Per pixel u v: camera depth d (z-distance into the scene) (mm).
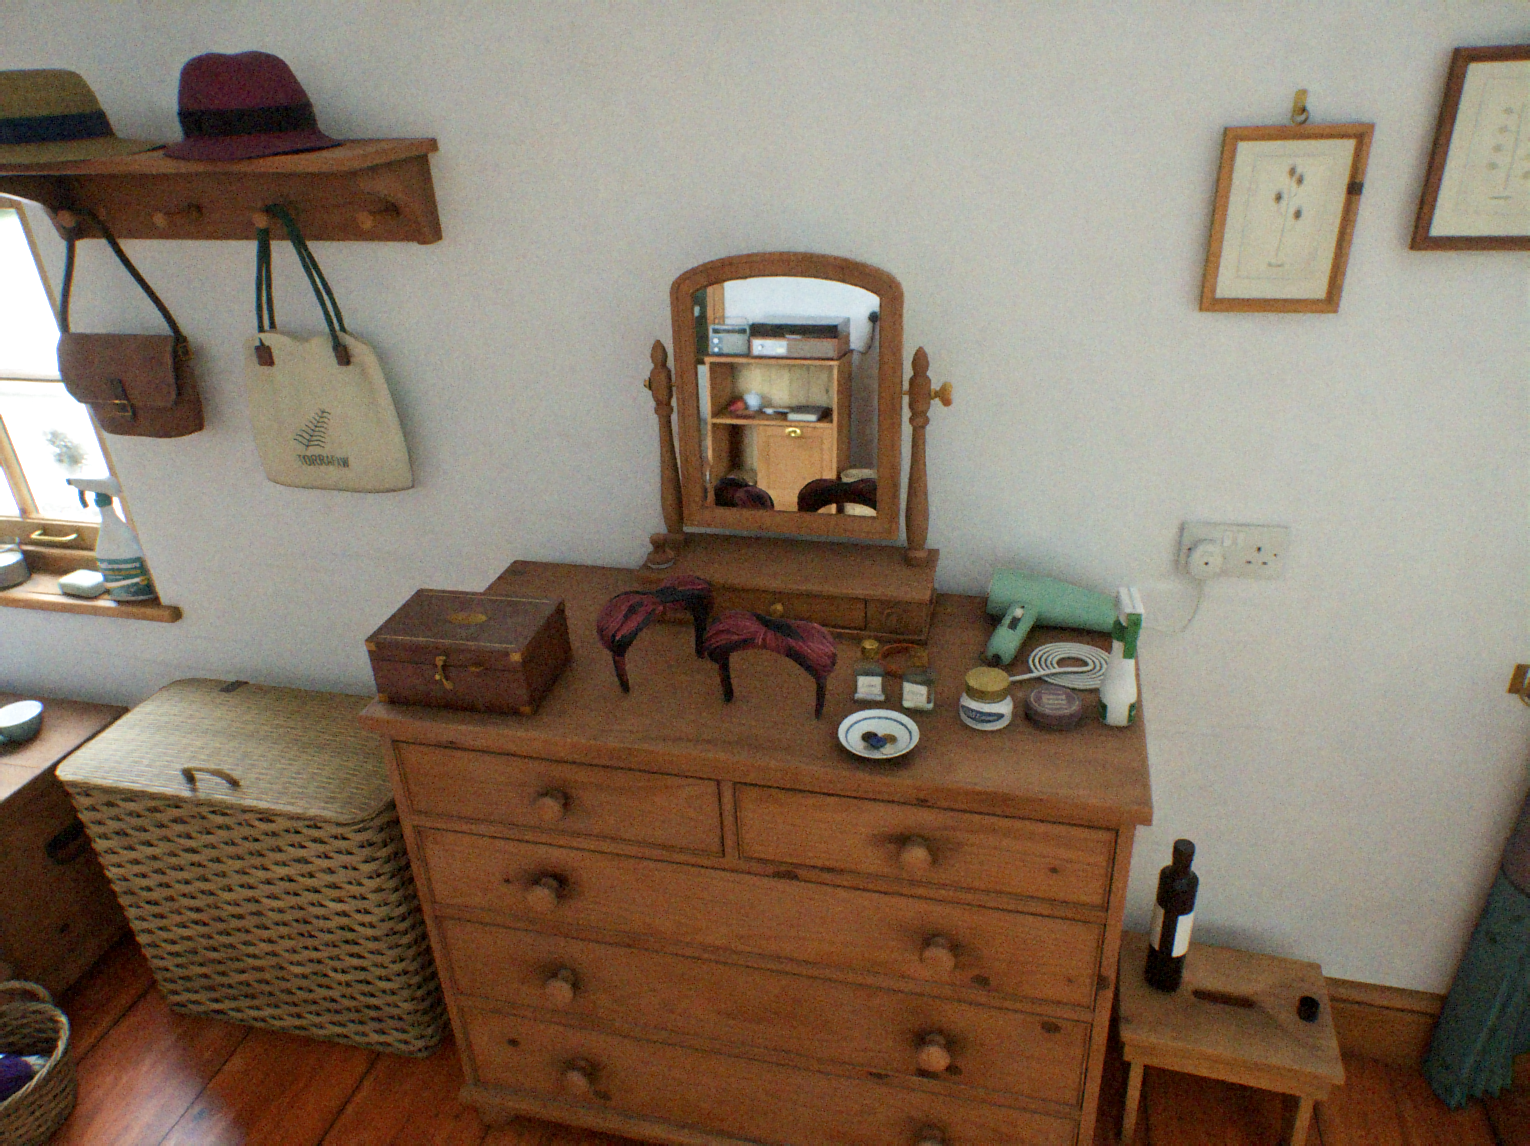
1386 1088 1933
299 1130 1946
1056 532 1685
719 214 1585
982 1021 1513
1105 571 1696
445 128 1625
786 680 1541
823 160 1515
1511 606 1571
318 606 2125
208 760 1906
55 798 2151
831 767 1359
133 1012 2198
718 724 1452
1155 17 1345
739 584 1635
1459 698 1653
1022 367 1581
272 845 1865
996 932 1432
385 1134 1931
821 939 1515
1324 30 1310
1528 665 1602
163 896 2012
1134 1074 1796
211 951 2055
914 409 1545
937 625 1662
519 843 1573
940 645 1609
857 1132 1688
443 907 1676
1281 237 1406
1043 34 1382
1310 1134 1861
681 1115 1775
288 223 1684
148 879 1993
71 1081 2002
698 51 1490
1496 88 1283
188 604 2207
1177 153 1407
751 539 1765
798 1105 1692
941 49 1417
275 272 1807
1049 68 1397
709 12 1464
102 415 1918
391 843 1842
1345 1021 1958
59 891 2177
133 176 1766
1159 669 1751
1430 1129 1862
